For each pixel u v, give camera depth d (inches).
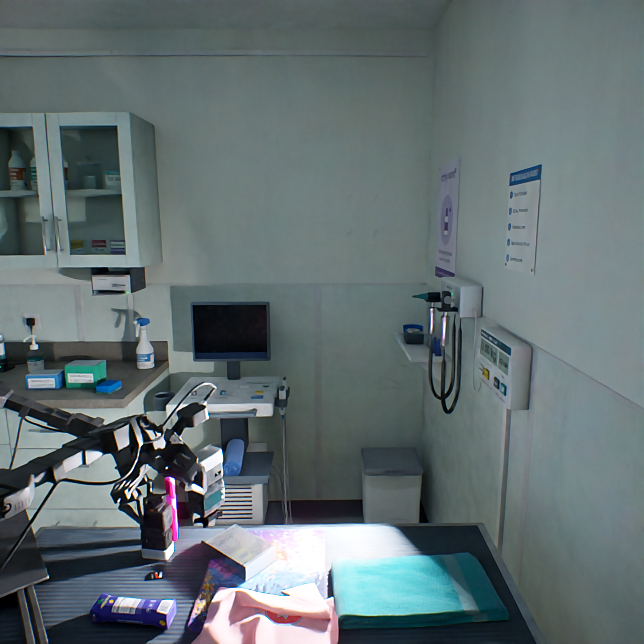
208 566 46.86
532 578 50.82
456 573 44.58
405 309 103.75
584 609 40.43
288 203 99.63
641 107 32.92
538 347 49.40
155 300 102.59
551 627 46.36
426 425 103.89
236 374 97.15
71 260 88.43
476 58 68.95
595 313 39.08
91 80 95.03
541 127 48.54
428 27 93.05
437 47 92.49
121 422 33.40
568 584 43.16
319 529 52.47
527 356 50.82
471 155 71.75
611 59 36.31
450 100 83.44
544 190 48.04
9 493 24.59
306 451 108.93
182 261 101.32
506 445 57.47
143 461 36.44
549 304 47.10
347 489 110.65
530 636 38.72
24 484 25.50
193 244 100.76
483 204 66.41
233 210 99.71
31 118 84.13
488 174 64.38
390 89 96.19
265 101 96.22
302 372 105.80
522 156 53.32
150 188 94.34
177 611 41.49
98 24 91.05
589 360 40.00
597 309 38.78
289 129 97.18
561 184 44.56
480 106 67.48
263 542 48.01
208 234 100.46
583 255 40.85
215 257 101.28
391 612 40.14
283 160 98.17
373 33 94.38
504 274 58.76
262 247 101.07
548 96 46.88
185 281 102.04
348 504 111.20
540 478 49.13
